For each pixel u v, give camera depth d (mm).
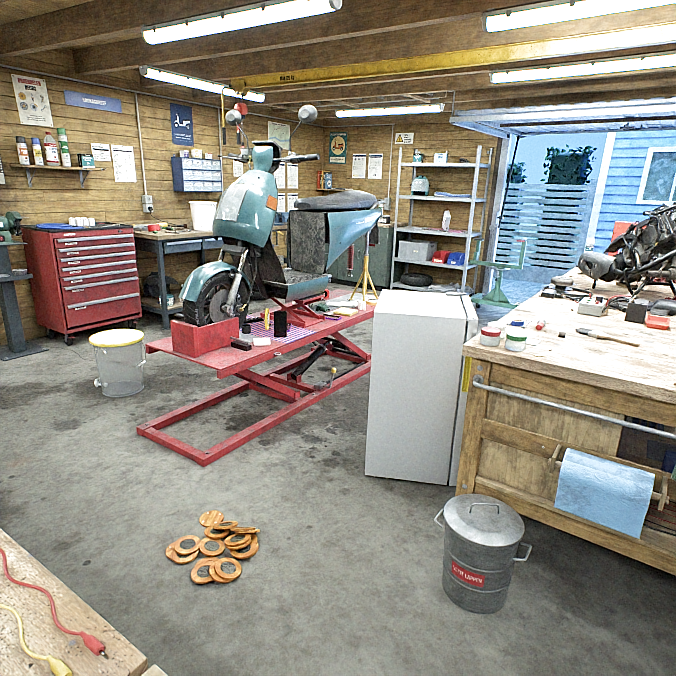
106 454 2531
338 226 3150
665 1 1906
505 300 5267
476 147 5782
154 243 4345
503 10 2194
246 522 2065
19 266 4009
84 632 579
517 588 1782
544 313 2218
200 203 4676
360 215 3344
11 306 3758
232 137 5549
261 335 2884
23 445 2595
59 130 3937
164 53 3446
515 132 5491
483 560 1591
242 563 1849
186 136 5048
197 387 3351
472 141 5792
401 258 6230
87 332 4416
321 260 3172
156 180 4877
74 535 1971
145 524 2039
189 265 5404
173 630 1578
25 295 4091
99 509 2122
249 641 1547
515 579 1822
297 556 1890
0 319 3975
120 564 1832
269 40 2929
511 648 1557
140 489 2260
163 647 1522
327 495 2255
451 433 2249
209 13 2380
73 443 2624
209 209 4729
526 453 1785
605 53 3001
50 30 3132
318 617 1636
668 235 2309
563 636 1606
